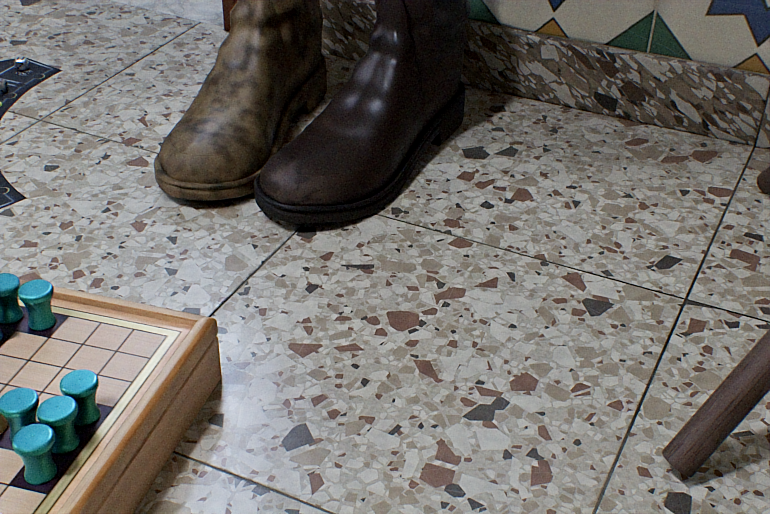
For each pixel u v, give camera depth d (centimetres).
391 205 99.1
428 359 81.4
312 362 80.9
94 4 136.0
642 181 103.2
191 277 89.5
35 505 62.6
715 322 85.7
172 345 74.2
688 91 108.7
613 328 84.8
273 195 94.3
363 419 76.0
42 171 103.0
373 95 98.7
